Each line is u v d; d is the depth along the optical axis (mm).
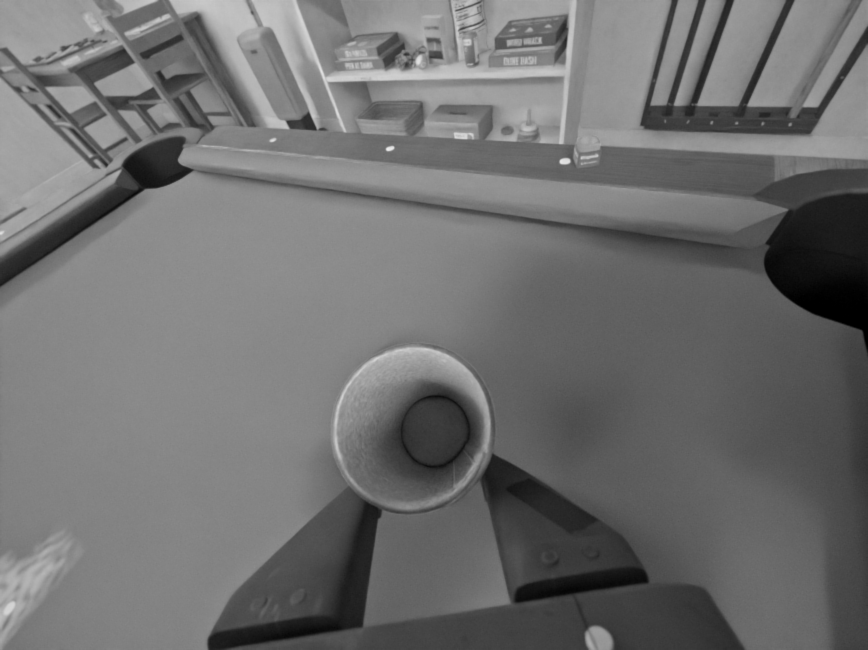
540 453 260
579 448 257
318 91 2359
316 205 528
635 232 370
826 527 206
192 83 2323
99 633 243
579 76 1523
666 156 378
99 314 465
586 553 105
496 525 128
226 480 293
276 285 433
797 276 380
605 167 386
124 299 475
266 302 418
